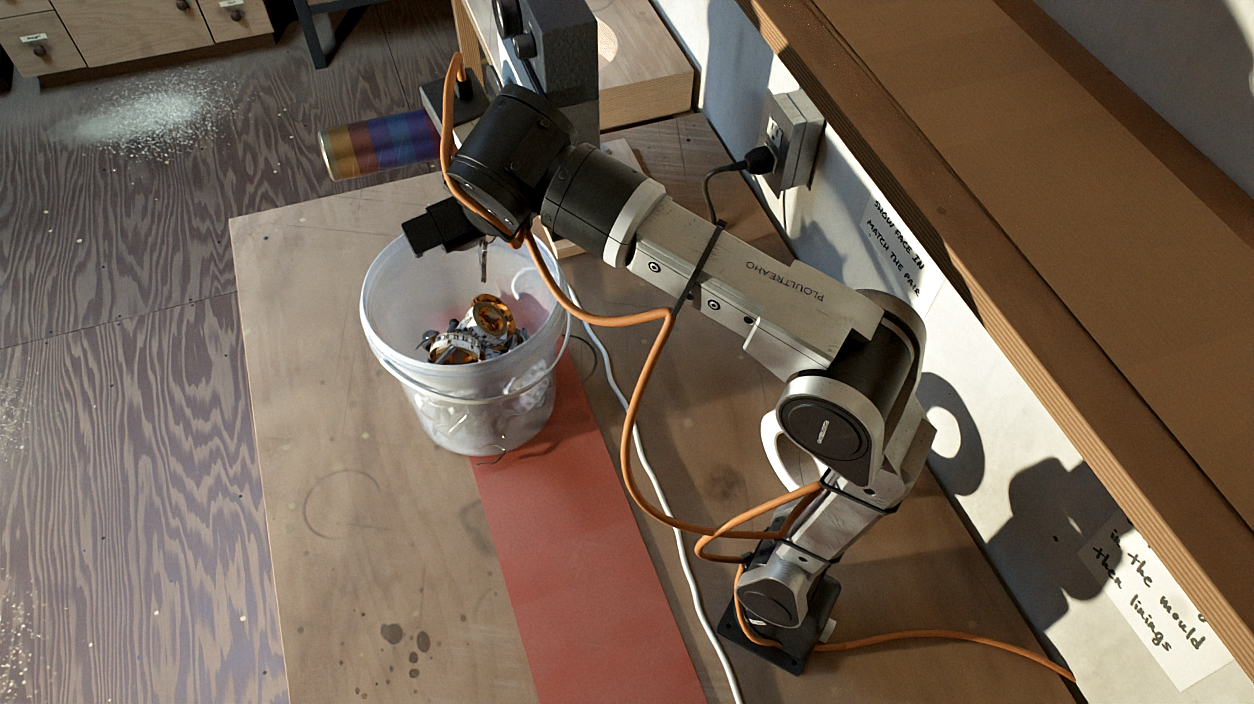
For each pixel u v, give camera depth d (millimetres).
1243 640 362
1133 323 451
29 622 1704
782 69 1038
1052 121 548
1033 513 804
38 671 1649
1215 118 522
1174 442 411
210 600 1737
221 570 1774
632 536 890
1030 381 448
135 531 1822
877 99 561
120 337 2122
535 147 505
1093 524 728
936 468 950
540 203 517
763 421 902
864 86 569
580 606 846
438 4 2990
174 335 2128
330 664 811
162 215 2370
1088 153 530
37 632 1693
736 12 1115
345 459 940
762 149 1022
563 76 921
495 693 798
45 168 2473
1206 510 390
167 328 2140
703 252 499
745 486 928
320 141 951
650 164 1227
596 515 903
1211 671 646
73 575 1762
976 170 519
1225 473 399
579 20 883
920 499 922
